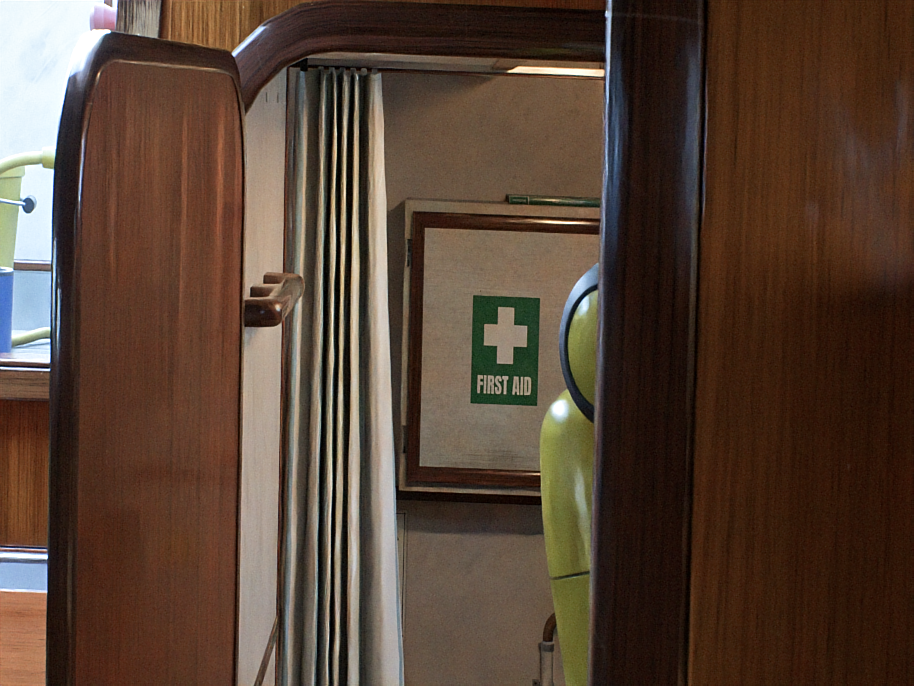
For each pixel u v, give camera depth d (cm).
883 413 85.9
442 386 435.6
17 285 380.8
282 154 344.9
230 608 251.4
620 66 85.2
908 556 86.2
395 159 449.3
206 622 238.4
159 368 213.0
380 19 253.2
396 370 451.8
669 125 85.2
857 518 86.1
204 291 232.4
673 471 86.0
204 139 230.2
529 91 448.6
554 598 174.8
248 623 301.0
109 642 196.9
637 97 85.2
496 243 434.0
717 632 86.4
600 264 87.4
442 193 449.7
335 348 356.6
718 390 85.8
